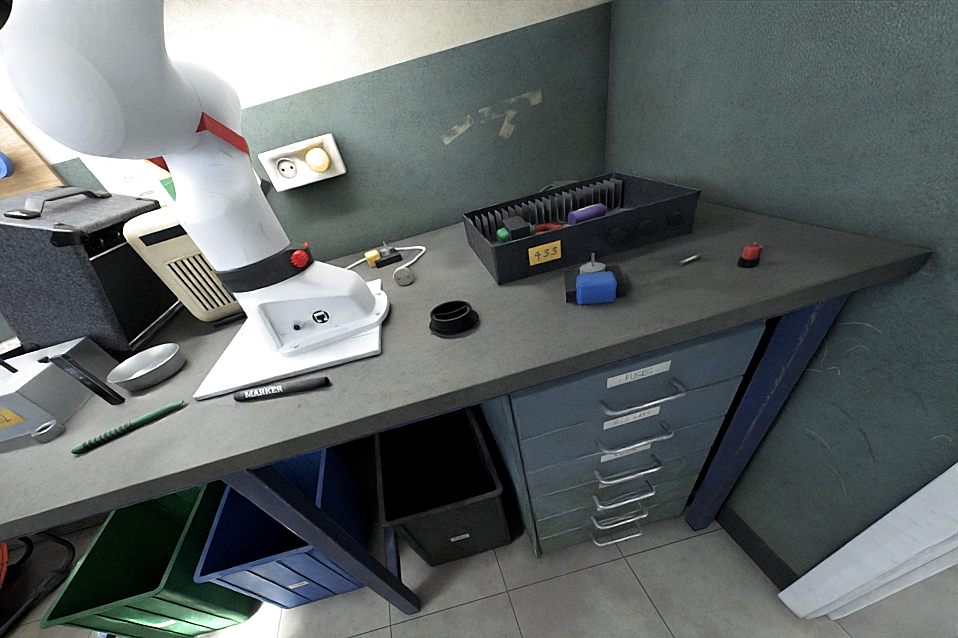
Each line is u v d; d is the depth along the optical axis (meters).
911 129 0.376
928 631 0.711
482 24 0.680
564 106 0.793
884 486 0.523
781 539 0.755
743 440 0.662
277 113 0.707
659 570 0.899
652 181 0.604
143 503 1.124
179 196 0.431
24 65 0.271
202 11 0.603
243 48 0.640
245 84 0.671
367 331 0.524
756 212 0.565
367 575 0.729
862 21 0.383
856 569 0.599
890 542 0.530
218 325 0.710
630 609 0.850
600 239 0.541
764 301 0.389
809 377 0.575
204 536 0.977
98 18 0.285
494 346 0.437
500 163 0.843
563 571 0.947
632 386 0.545
